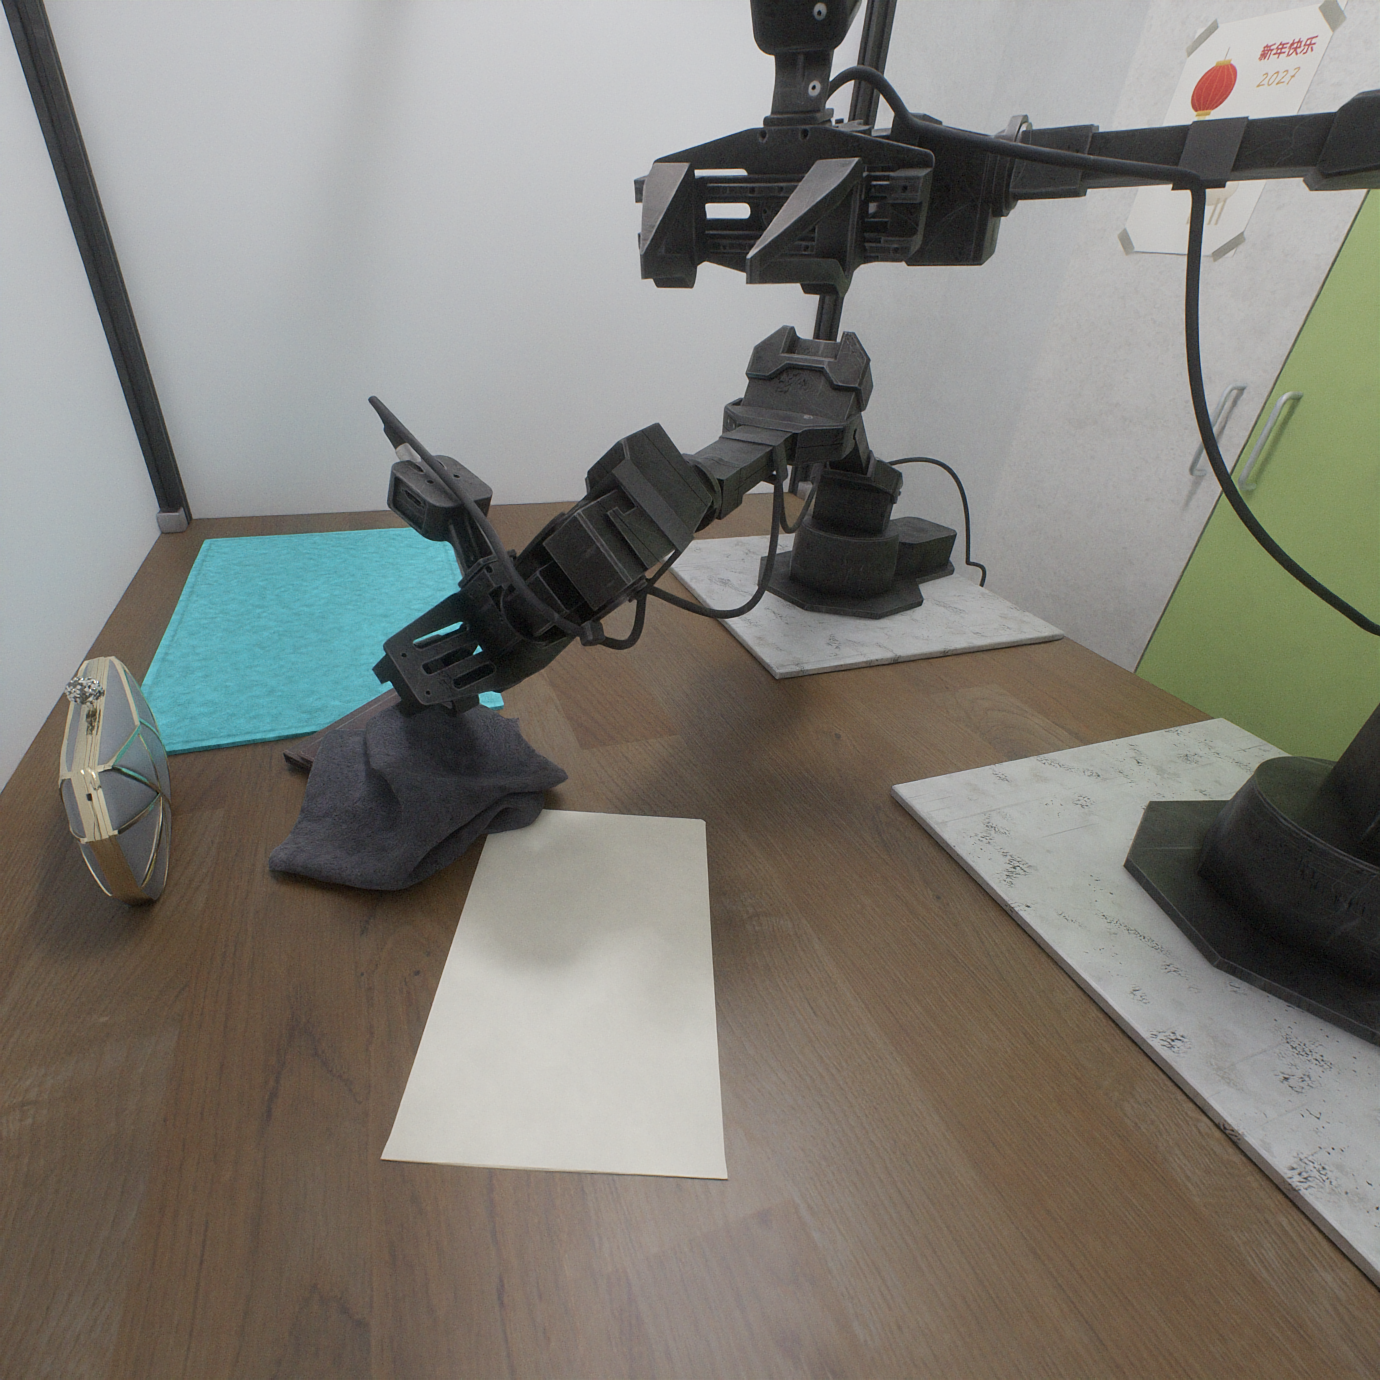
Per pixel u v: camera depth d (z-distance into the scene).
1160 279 1.159
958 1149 0.341
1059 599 1.415
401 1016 0.383
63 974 0.392
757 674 0.728
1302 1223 0.323
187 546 0.930
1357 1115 0.357
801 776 0.586
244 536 0.973
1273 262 1.012
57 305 0.733
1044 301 2.006
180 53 0.782
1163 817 0.537
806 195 0.309
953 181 0.399
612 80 0.924
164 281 0.875
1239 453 1.083
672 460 0.412
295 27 0.802
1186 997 0.411
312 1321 0.273
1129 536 1.262
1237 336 1.065
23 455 0.616
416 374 1.022
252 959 0.407
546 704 0.656
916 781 0.572
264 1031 0.371
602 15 0.887
